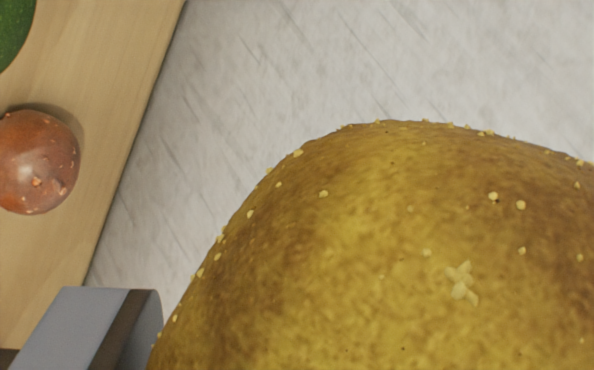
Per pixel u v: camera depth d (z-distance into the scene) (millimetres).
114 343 95
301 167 90
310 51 372
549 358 79
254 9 398
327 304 81
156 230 439
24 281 467
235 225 92
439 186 84
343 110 357
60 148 413
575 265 81
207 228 412
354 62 354
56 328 97
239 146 400
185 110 429
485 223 82
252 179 392
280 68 384
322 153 90
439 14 326
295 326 82
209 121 415
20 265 462
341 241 82
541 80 295
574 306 80
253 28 398
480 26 313
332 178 87
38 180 408
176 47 437
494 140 91
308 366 81
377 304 80
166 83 441
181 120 430
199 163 419
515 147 90
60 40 419
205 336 87
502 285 80
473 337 79
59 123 419
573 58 287
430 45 328
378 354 80
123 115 444
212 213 410
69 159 415
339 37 361
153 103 447
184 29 433
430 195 84
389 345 80
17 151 407
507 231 82
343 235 83
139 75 438
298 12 378
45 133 411
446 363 79
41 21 413
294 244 84
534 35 298
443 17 325
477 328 79
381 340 80
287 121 379
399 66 338
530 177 86
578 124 285
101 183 456
